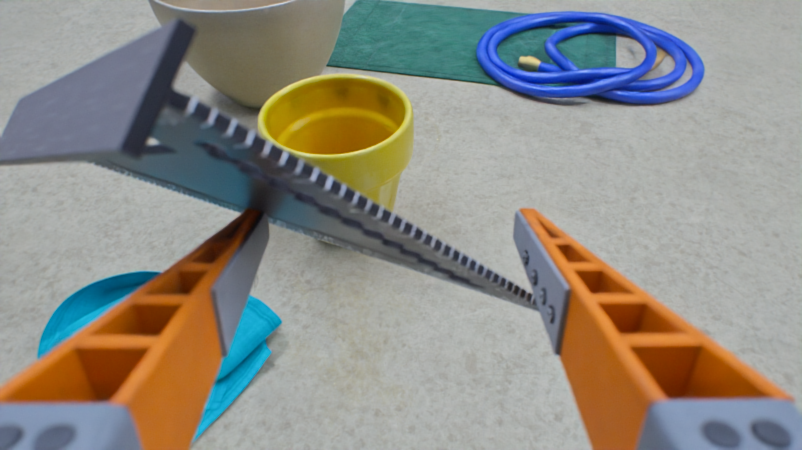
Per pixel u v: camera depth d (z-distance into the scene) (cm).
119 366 8.3
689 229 41.5
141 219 43.8
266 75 48.6
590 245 40.5
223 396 32.3
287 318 36.5
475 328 35.5
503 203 44.0
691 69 58.6
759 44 62.4
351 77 39.5
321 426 31.0
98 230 43.0
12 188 47.0
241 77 48.5
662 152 48.4
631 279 38.2
